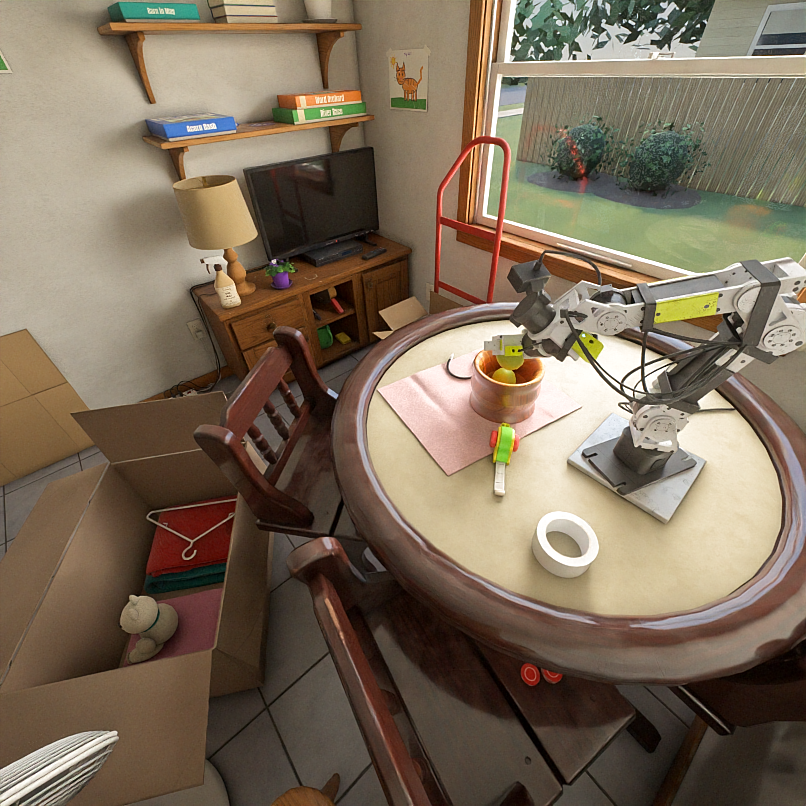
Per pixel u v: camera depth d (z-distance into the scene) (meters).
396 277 2.301
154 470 1.401
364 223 2.247
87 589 1.150
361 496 0.781
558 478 0.839
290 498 1.025
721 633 0.578
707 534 0.733
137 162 1.592
